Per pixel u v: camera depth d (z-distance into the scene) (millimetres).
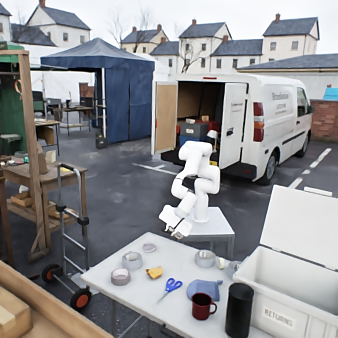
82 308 2356
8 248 2440
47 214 3013
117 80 7916
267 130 4678
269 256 1511
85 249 2341
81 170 3234
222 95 6795
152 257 1775
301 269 1428
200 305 1388
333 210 1391
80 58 7804
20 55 2523
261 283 1565
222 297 1467
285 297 1178
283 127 5406
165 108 4913
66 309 1074
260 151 4604
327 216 1400
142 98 8831
